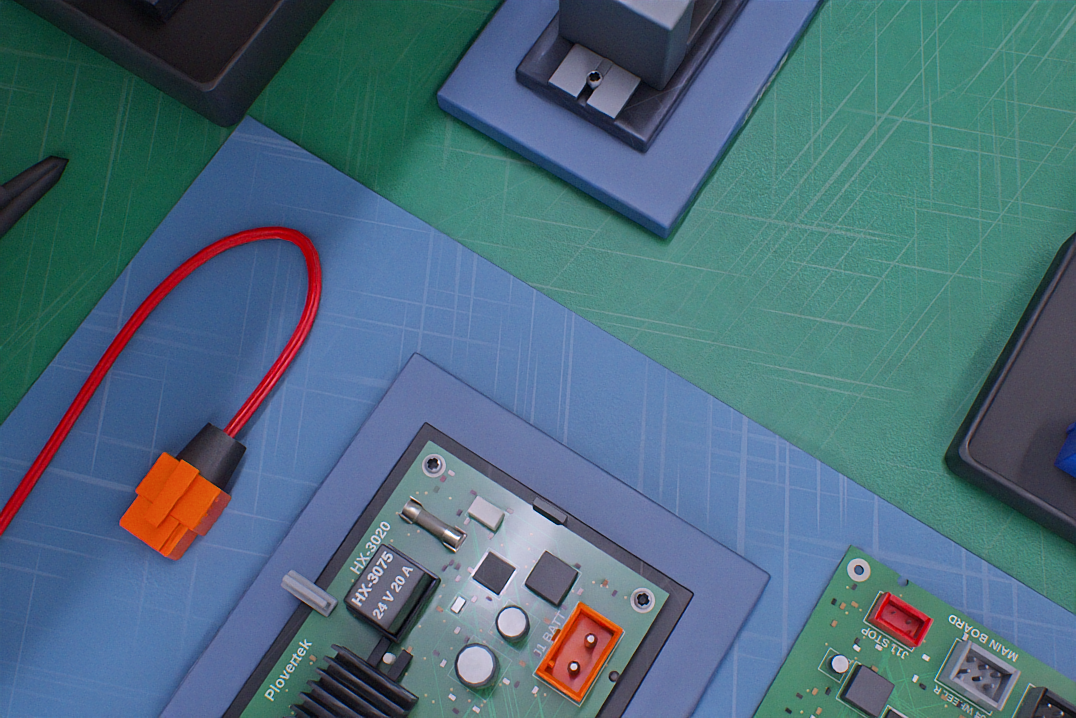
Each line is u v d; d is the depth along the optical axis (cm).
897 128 44.3
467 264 42.8
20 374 42.1
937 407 41.2
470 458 39.0
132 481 40.7
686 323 42.3
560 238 43.3
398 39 45.8
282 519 40.3
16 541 40.2
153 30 45.7
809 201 43.5
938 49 45.3
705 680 37.1
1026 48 45.2
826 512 40.0
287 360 41.2
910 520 39.9
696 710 38.2
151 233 43.6
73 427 41.3
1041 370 41.2
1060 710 37.7
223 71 42.1
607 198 42.6
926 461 40.7
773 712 38.0
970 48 45.3
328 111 44.9
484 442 39.5
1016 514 40.1
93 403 41.6
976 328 42.0
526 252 43.1
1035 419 40.7
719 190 43.7
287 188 43.8
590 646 35.6
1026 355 41.4
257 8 46.0
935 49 45.3
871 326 42.1
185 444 41.1
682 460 40.6
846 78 45.0
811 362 41.8
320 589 36.6
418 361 40.3
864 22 45.7
